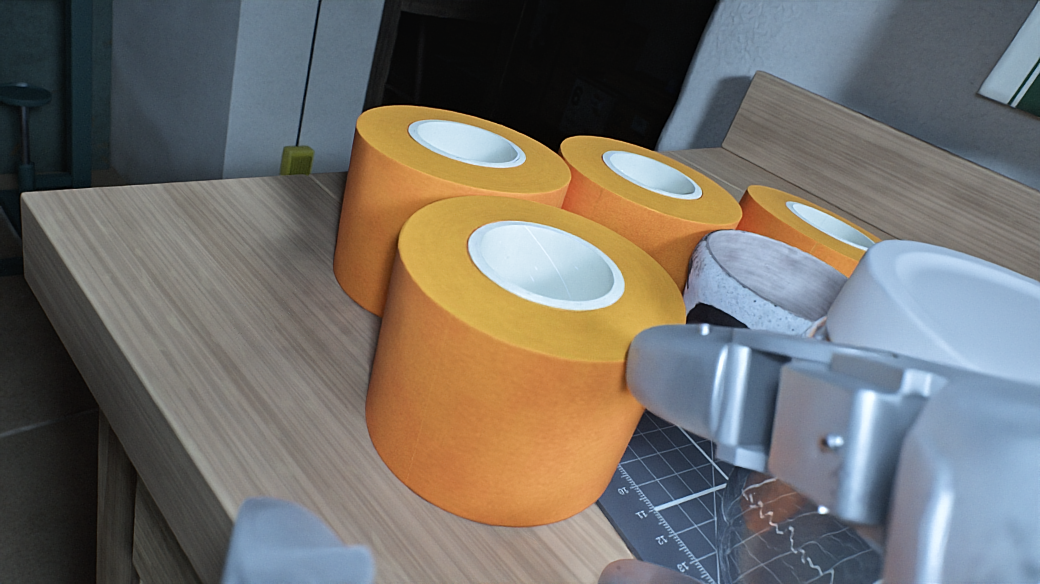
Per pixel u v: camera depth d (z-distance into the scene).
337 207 0.337
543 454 0.183
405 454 0.196
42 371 1.320
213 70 1.516
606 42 3.786
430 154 0.251
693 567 0.205
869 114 0.647
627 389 0.180
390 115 0.280
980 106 0.588
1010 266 0.564
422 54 2.594
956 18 0.588
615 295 0.196
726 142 0.711
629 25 3.846
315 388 0.224
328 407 0.218
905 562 0.065
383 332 0.201
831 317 0.169
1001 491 0.051
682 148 0.783
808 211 0.348
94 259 0.245
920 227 0.604
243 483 0.184
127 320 0.224
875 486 0.096
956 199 0.582
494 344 0.166
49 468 1.151
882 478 0.096
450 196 0.238
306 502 0.185
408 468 0.197
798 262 0.288
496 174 0.252
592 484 0.203
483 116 2.349
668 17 3.924
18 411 1.227
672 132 0.789
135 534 0.299
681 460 0.246
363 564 0.076
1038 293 0.189
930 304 0.155
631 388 0.156
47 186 1.623
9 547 1.022
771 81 0.670
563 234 0.221
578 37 3.727
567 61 3.803
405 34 4.693
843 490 0.097
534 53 4.291
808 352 0.121
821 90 0.672
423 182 0.237
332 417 0.215
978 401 0.067
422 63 2.613
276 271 0.274
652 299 0.202
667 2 3.913
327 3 1.520
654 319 0.193
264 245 0.287
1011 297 0.181
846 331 0.157
